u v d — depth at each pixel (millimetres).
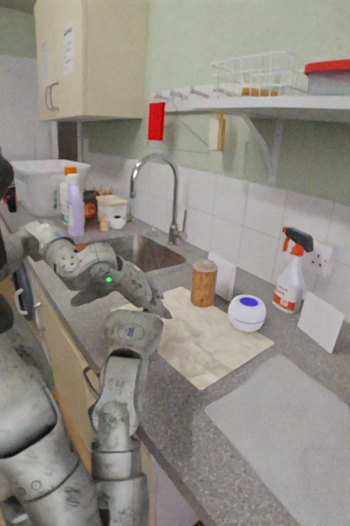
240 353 645
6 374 257
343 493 366
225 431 459
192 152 1154
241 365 611
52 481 235
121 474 298
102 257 492
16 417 235
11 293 2543
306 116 662
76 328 694
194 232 1236
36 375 265
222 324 744
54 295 823
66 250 515
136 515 284
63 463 246
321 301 667
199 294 792
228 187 1036
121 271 524
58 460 243
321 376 583
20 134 2587
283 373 584
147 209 1494
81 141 2039
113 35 1145
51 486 233
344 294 768
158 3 1116
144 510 295
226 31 889
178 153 1224
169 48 1126
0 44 2296
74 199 1209
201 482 381
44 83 1584
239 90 769
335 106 474
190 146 1156
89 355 615
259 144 899
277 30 753
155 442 438
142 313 463
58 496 234
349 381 568
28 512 235
